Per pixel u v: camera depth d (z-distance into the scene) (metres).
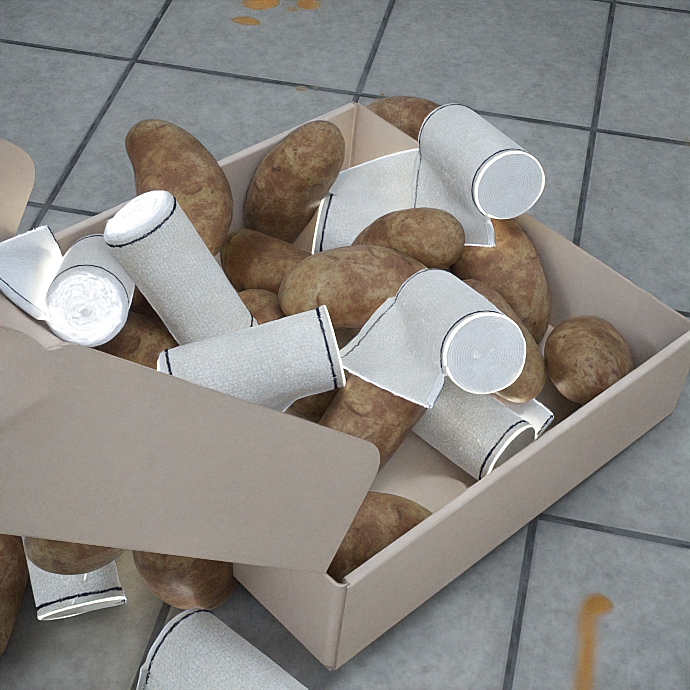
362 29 1.154
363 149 0.972
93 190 0.995
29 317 0.717
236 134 1.046
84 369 0.417
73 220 0.970
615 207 0.992
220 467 0.510
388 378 0.732
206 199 0.799
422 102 0.978
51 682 0.708
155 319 0.833
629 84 1.104
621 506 0.797
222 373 0.712
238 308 0.770
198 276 0.746
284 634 0.731
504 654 0.724
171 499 0.498
